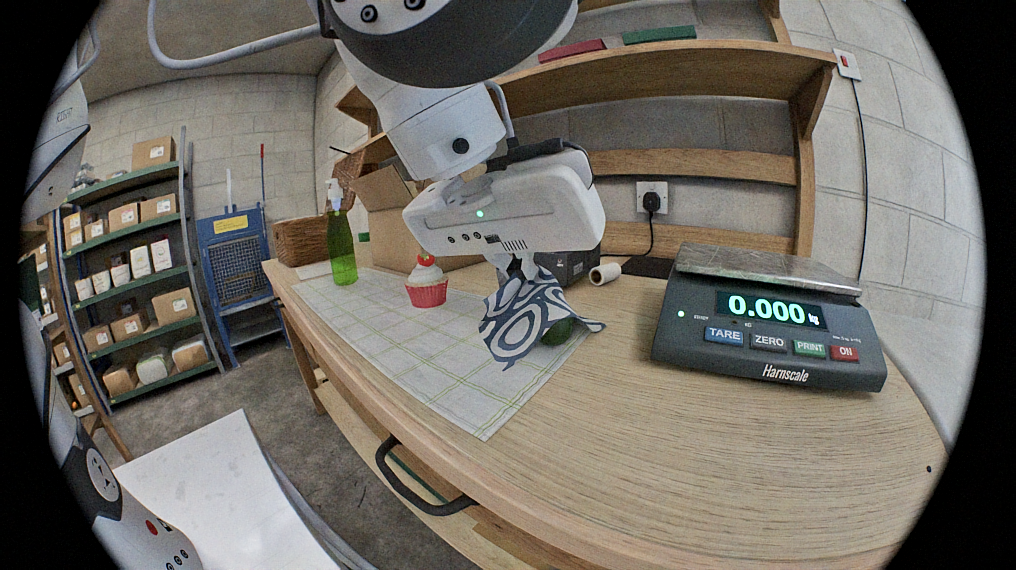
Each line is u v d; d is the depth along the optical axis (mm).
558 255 455
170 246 1066
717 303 221
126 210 639
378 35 60
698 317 219
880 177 200
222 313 1441
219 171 1536
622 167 672
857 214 288
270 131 1864
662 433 149
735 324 193
